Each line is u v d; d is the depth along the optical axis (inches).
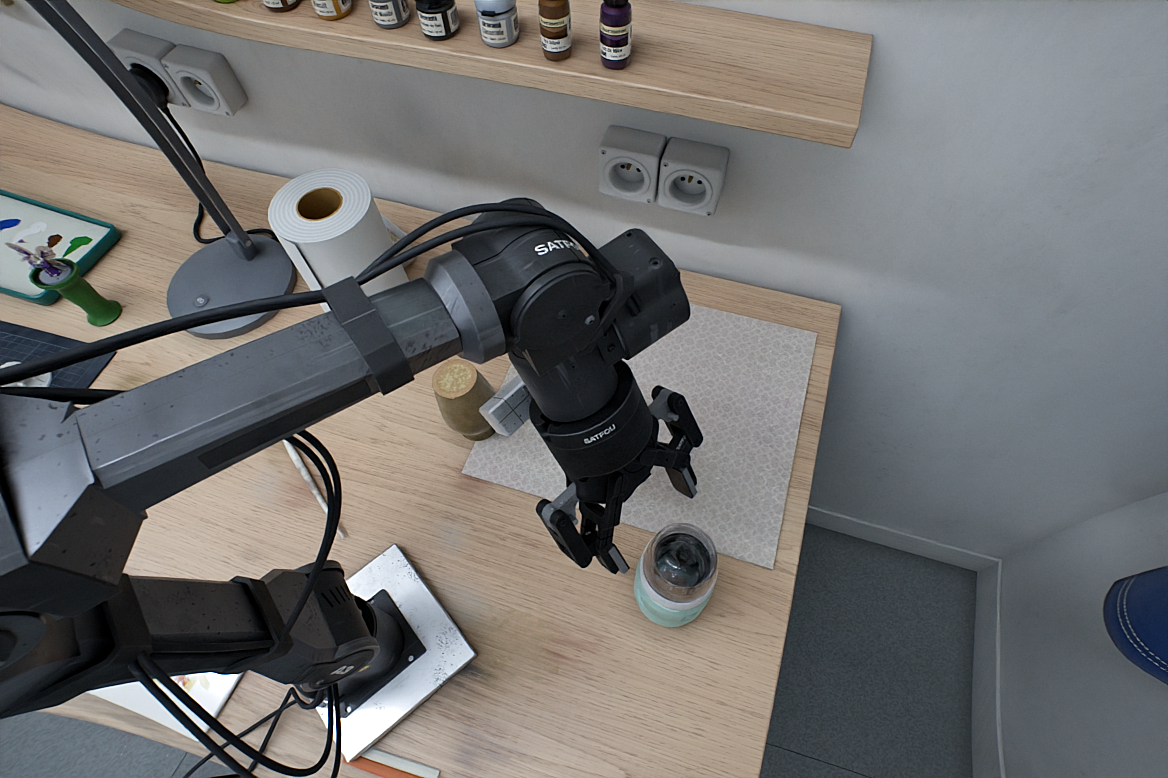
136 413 9.77
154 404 9.88
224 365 10.39
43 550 8.69
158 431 9.64
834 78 19.81
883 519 52.03
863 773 47.24
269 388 10.23
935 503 46.98
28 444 9.37
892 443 41.97
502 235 11.97
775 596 25.07
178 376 10.20
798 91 19.52
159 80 33.10
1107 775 37.28
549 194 32.46
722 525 26.42
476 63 21.07
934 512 48.22
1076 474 38.26
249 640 15.75
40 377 30.83
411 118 31.07
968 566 53.92
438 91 29.11
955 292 29.37
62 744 50.25
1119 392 31.39
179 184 37.72
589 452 15.78
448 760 22.56
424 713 23.35
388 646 22.30
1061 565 43.55
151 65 31.51
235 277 32.69
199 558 26.43
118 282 34.05
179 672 14.66
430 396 29.99
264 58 30.63
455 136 31.17
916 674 50.51
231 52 30.98
